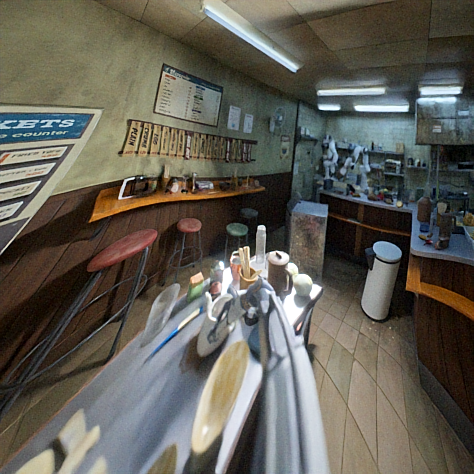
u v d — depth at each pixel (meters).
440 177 3.034
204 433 0.380
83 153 1.086
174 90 1.689
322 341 1.152
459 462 0.886
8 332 1.005
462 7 0.890
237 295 0.489
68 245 1.074
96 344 1.120
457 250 1.062
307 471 0.191
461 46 1.255
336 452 0.820
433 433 0.913
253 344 0.484
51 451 0.409
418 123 2.348
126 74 1.261
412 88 2.398
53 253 1.045
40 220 1.012
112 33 1.194
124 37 1.252
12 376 1.032
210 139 2.101
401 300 1.590
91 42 1.118
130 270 1.260
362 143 4.557
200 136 1.978
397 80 2.186
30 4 0.999
